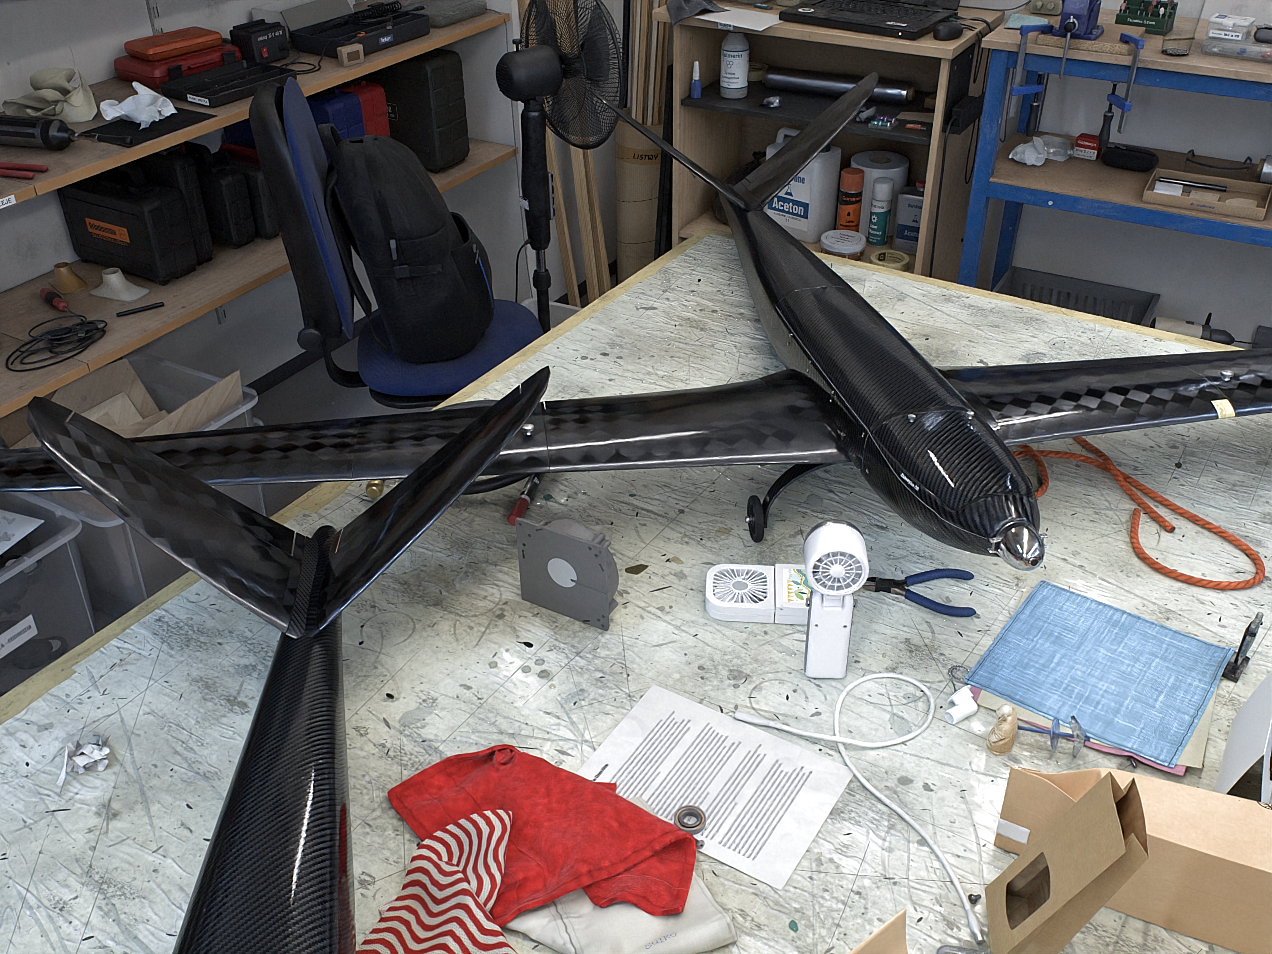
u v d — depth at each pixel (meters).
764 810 1.168
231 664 1.352
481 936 1.033
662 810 1.170
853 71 3.418
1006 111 3.306
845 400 1.451
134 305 2.670
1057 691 1.295
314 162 2.484
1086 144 3.033
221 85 2.731
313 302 2.482
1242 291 3.220
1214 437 1.722
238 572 1.253
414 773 1.215
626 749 1.236
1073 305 3.339
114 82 2.797
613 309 2.089
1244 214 2.709
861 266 2.224
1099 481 1.633
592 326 2.036
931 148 3.001
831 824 1.155
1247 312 3.240
